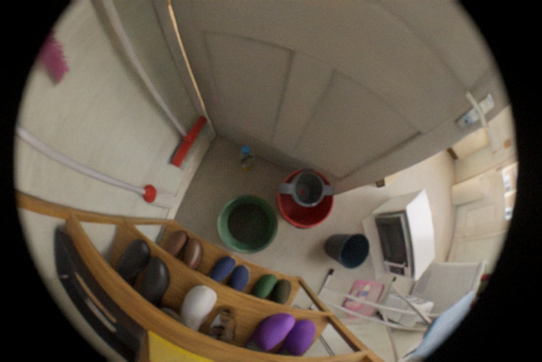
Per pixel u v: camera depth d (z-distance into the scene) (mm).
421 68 169
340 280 852
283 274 800
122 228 422
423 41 123
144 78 321
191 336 138
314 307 779
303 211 1002
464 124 150
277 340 282
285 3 214
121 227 422
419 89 210
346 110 416
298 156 849
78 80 142
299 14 228
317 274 870
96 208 314
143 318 133
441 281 445
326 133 559
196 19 314
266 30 299
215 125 998
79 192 234
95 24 94
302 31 266
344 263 749
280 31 289
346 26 206
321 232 967
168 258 416
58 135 131
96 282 125
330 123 502
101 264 155
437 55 119
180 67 494
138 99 391
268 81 471
